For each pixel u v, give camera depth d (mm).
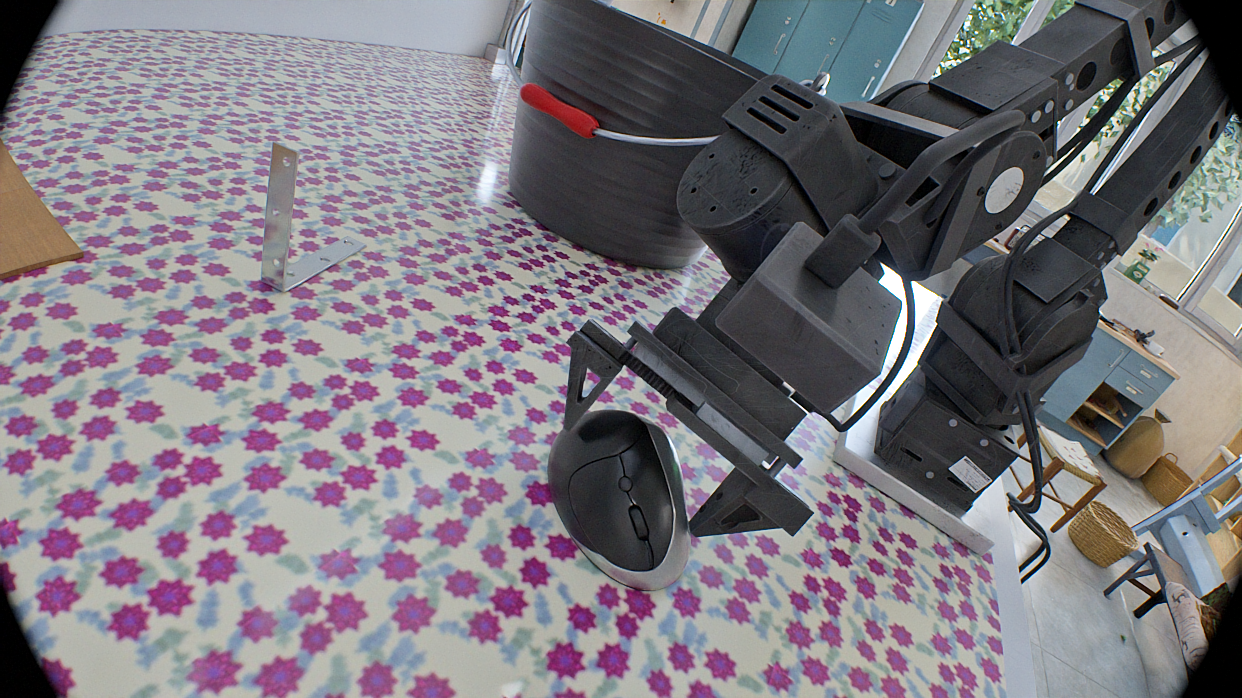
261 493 251
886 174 244
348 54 914
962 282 420
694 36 3318
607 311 523
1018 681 337
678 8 3935
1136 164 358
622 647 261
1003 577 426
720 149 257
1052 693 1551
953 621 359
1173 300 3331
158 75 574
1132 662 1811
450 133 765
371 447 298
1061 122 3313
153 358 284
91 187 374
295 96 668
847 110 268
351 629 220
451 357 384
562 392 400
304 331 349
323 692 197
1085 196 374
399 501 279
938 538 431
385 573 246
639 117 513
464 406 351
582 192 573
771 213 230
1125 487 3227
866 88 3244
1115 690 1653
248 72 679
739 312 156
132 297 310
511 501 306
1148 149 354
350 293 398
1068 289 360
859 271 171
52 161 377
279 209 338
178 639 189
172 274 340
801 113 222
